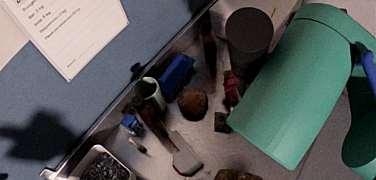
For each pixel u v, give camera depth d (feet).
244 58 0.522
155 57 2.502
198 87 2.560
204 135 2.249
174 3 2.342
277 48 0.513
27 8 1.117
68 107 1.811
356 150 0.484
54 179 1.917
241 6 2.563
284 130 0.421
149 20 2.160
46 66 1.455
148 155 2.218
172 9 2.367
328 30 0.430
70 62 1.596
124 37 1.997
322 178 4.135
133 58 2.244
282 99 0.435
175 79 2.500
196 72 2.673
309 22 0.462
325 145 4.505
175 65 2.417
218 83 2.549
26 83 1.365
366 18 3.330
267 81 0.475
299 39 0.462
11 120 1.360
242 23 0.485
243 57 0.517
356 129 0.541
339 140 4.487
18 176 1.587
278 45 0.518
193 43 2.925
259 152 2.065
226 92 2.232
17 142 1.473
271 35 0.464
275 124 0.427
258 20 0.477
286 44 0.487
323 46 0.427
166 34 2.506
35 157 1.693
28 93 1.411
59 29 1.385
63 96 1.713
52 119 1.708
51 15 1.282
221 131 2.143
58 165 1.966
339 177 4.050
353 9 3.423
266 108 0.446
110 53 1.948
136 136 2.348
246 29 0.480
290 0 2.527
